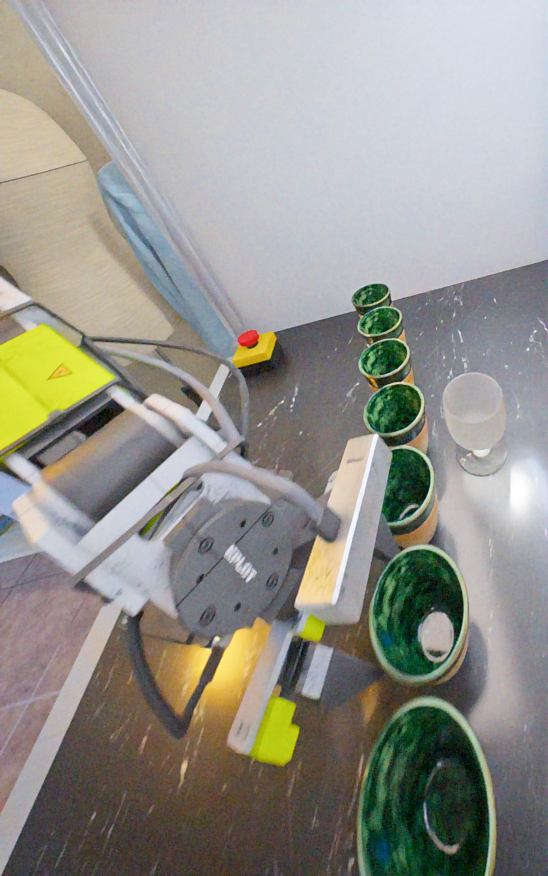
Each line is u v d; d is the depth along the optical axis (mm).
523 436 477
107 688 338
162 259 868
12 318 248
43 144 728
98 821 272
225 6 505
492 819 188
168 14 498
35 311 253
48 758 308
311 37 543
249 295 752
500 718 278
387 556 304
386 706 295
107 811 276
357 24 545
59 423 217
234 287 736
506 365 591
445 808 245
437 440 496
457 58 596
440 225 753
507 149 695
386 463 230
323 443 528
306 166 639
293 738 206
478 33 583
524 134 686
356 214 704
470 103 637
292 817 258
